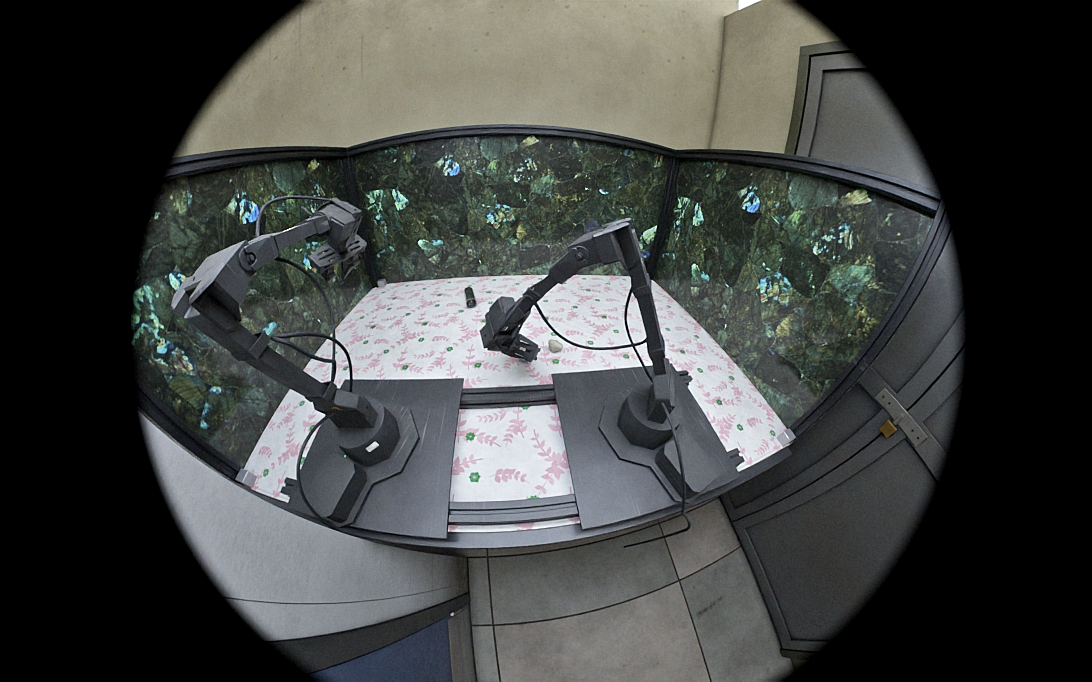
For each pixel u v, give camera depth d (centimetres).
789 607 35.5
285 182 41.7
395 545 77.5
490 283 113.8
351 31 34.1
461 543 31.9
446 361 69.2
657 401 37.2
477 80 67.4
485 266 116.8
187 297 7.4
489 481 42.3
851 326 31.5
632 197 102.8
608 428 48.0
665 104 80.8
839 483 39.8
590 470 41.2
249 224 32.5
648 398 45.9
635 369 64.2
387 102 63.9
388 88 59.7
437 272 114.3
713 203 75.6
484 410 56.4
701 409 52.8
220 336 10.9
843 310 33.5
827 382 38.2
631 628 54.7
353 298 91.4
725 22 42.7
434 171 83.7
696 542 84.1
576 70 69.3
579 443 46.0
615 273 129.3
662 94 77.3
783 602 39.6
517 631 54.9
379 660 13.1
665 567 76.4
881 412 30.5
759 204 54.8
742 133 71.7
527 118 82.8
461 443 48.6
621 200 103.4
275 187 38.3
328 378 57.9
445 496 35.0
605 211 106.4
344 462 31.4
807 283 43.7
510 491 41.0
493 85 70.2
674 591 66.0
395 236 98.1
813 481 52.6
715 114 82.0
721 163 65.5
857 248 27.3
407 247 102.9
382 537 29.5
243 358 14.1
